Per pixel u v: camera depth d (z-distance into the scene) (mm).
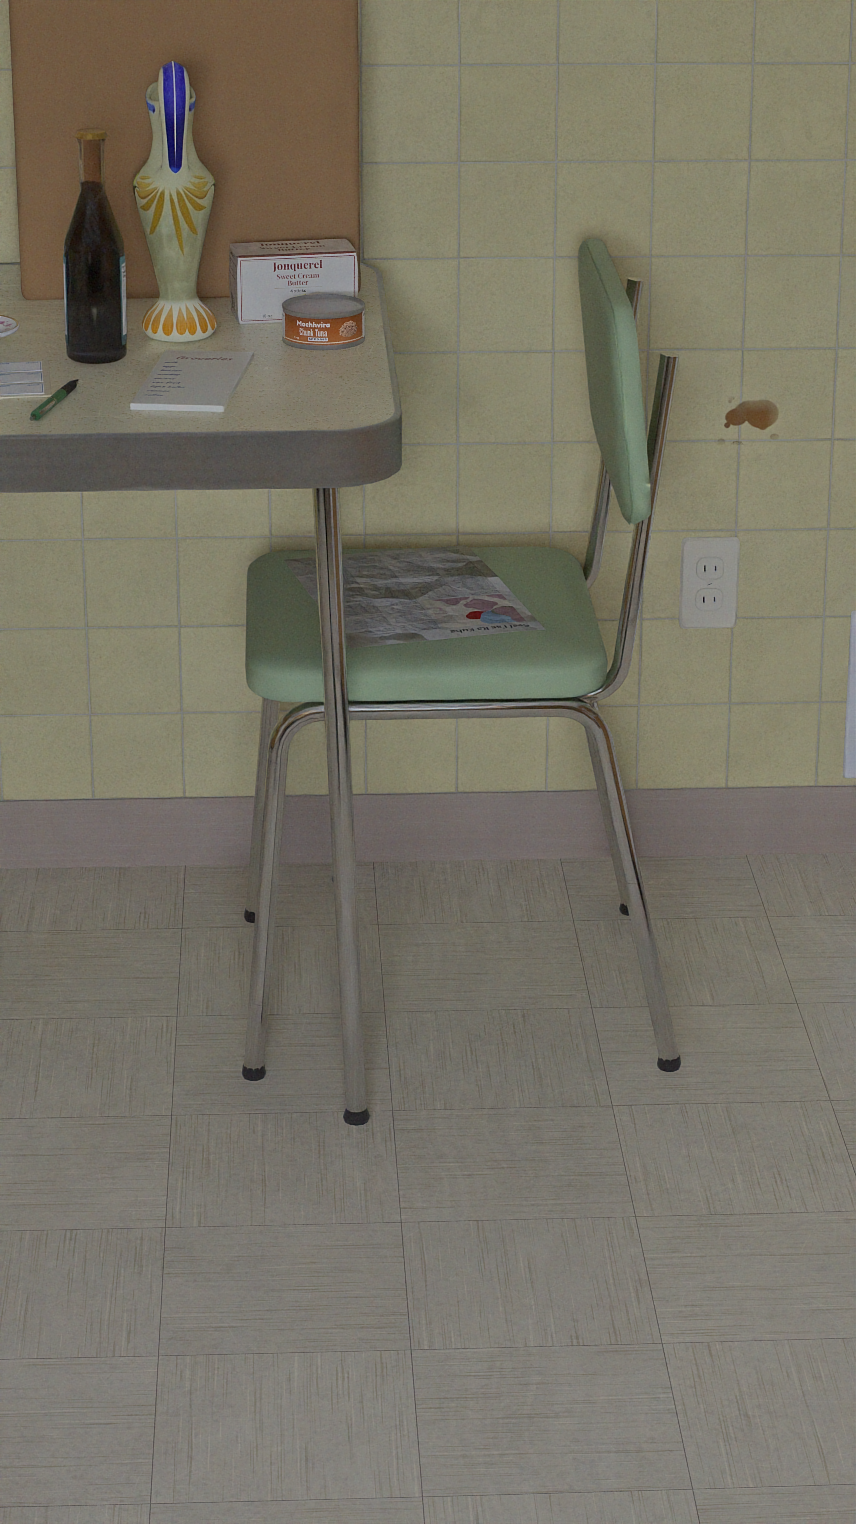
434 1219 3135
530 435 3750
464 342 3704
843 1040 3489
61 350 3270
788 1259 3064
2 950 3699
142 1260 3063
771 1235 3106
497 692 3262
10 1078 3407
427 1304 2990
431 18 3563
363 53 3574
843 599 3845
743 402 3747
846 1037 3496
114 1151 3260
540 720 3885
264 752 3684
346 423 3021
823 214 3667
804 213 3666
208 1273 3041
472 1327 2953
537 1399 2843
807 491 3792
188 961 3673
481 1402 2838
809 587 3837
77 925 3763
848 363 3735
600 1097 3368
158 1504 2695
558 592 3455
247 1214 3143
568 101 3605
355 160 3424
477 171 3630
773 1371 2884
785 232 3673
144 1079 3405
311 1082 3399
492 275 3676
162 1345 2924
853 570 3831
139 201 3249
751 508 3796
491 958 3681
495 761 3902
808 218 3668
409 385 3721
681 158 3635
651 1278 3033
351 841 3208
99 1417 2816
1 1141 3279
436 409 3733
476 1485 2721
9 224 3628
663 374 3178
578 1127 3308
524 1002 3576
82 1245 3088
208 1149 3264
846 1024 3525
